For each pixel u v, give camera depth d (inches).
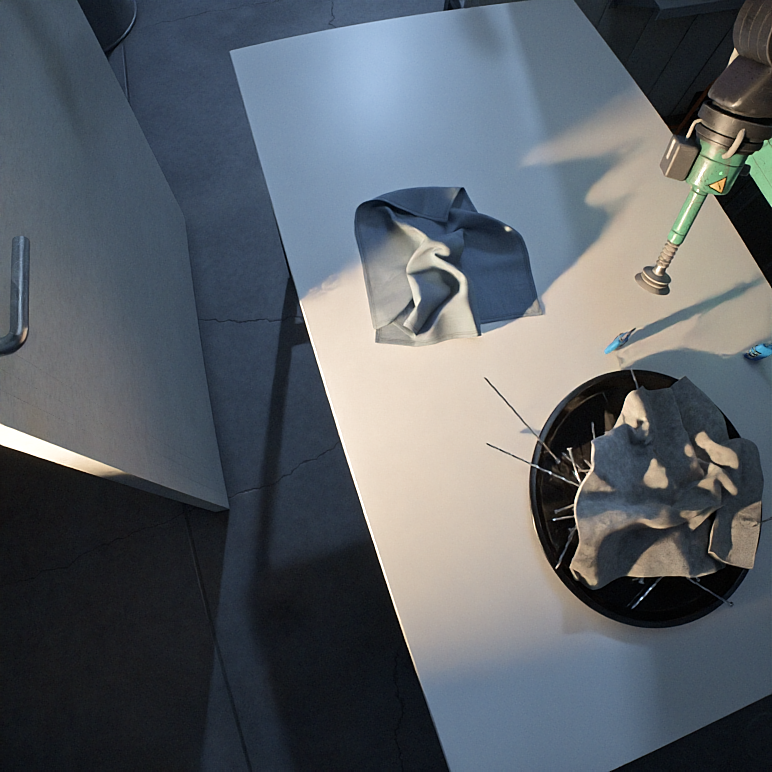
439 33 34.27
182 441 42.48
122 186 39.85
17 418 19.08
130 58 75.65
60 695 46.60
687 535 22.47
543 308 27.09
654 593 22.47
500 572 22.73
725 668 21.40
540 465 24.05
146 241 44.38
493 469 24.26
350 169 29.69
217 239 64.23
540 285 27.54
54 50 29.83
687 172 17.69
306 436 56.44
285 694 47.81
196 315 60.00
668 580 22.67
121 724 46.04
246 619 50.06
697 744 46.86
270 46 33.33
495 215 28.93
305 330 60.46
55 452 22.53
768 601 22.41
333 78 32.31
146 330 39.40
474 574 22.68
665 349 26.59
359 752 46.20
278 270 62.95
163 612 49.87
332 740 46.50
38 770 44.35
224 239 64.25
